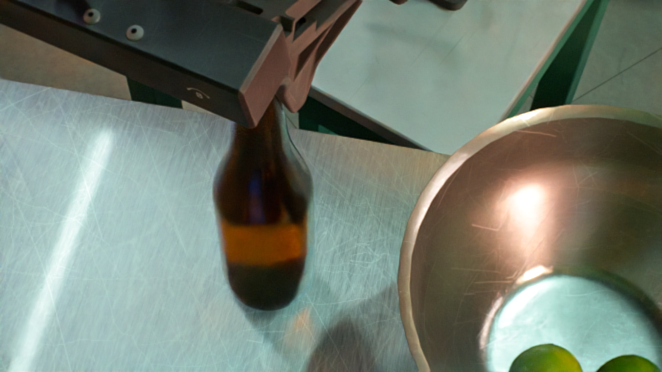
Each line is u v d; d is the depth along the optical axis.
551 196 0.647
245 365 0.630
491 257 0.644
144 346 0.635
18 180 0.698
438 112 0.781
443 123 0.775
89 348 0.633
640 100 1.813
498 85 0.796
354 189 0.700
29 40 1.853
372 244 0.678
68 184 0.697
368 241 0.679
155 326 0.642
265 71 0.329
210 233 0.679
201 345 0.636
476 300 0.639
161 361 0.629
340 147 0.719
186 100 0.346
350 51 0.811
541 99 1.118
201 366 0.628
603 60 1.860
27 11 0.343
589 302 0.657
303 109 0.829
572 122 0.610
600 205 0.649
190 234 0.678
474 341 0.633
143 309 0.648
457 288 0.624
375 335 0.642
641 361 0.588
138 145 0.716
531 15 0.837
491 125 0.775
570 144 0.625
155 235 0.677
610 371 0.588
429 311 0.597
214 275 0.662
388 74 0.799
